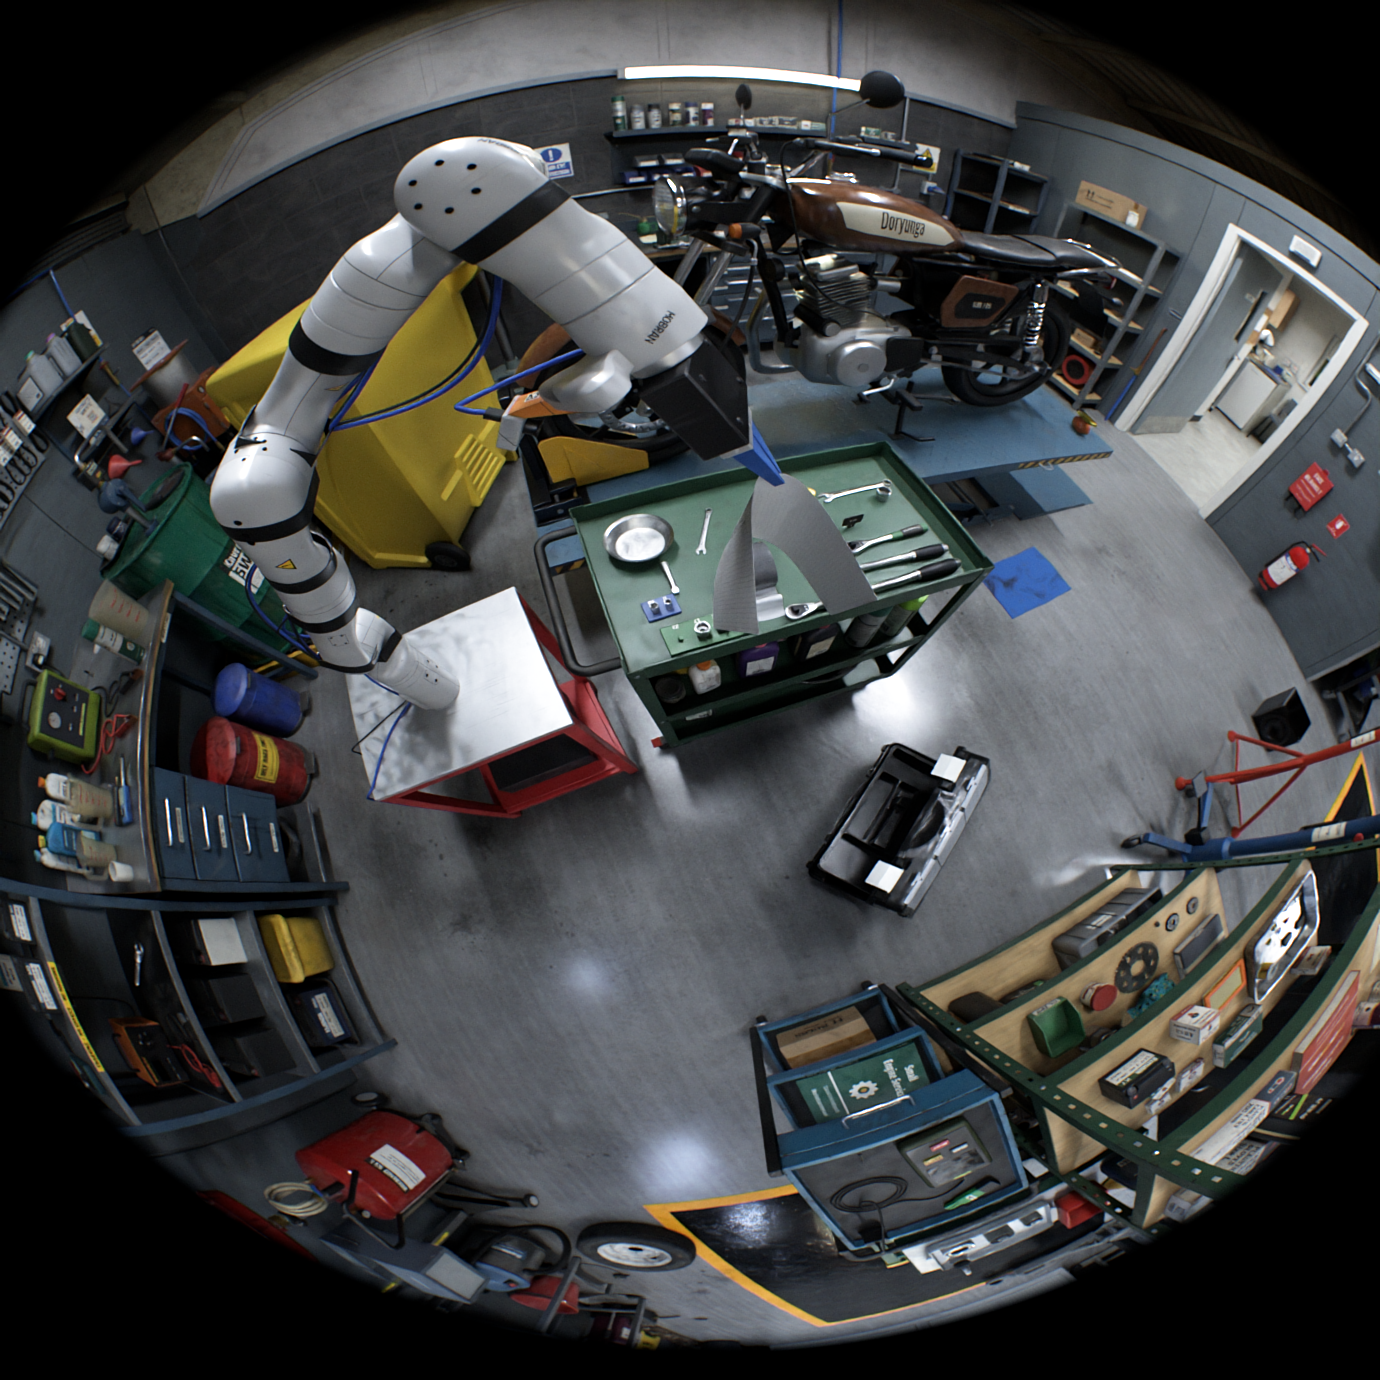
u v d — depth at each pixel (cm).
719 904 137.5
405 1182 44.0
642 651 84.2
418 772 83.5
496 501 211.2
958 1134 37.7
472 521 206.4
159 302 79.8
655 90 96.6
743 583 42.6
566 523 132.6
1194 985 45.5
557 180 149.7
